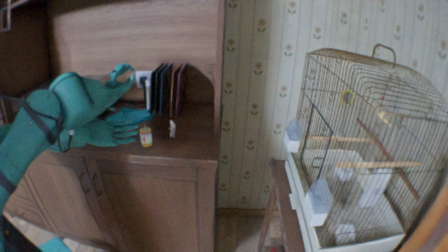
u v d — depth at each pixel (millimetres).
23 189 945
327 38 1005
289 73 1103
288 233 588
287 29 1002
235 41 1042
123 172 817
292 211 659
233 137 1280
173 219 925
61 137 501
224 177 1412
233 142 1295
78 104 382
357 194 693
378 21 780
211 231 950
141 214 924
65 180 867
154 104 1011
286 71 1099
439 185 450
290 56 1063
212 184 822
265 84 1135
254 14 977
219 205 1527
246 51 1063
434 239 274
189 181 824
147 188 848
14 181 295
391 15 675
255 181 1419
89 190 875
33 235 1132
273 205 940
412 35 570
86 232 1046
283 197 712
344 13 935
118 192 870
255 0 945
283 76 1112
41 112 329
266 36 1024
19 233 492
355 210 631
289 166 784
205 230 949
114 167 808
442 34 411
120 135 701
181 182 825
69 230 1064
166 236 988
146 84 1026
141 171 809
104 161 798
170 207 891
